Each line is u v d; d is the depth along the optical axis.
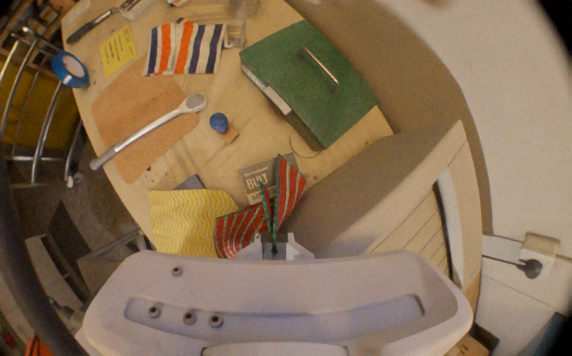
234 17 0.304
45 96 0.426
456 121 0.166
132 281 0.068
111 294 0.056
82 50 0.244
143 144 0.303
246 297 0.071
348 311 0.063
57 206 0.862
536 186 0.095
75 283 0.919
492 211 0.207
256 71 0.268
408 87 0.268
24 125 0.399
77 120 0.716
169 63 0.285
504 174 0.157
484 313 0.274
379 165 0.230
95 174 0.927
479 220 0.188
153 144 0.306
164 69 0.288
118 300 0.054
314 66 0.277
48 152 0.678
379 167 0.224
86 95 0.268
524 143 0.101
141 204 0.314
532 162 0.095
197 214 0.313
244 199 0.341
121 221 0.982
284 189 0.215
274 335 0.054
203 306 0.063
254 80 0.305
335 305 0.065
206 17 0.297
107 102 0.279
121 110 0.288
